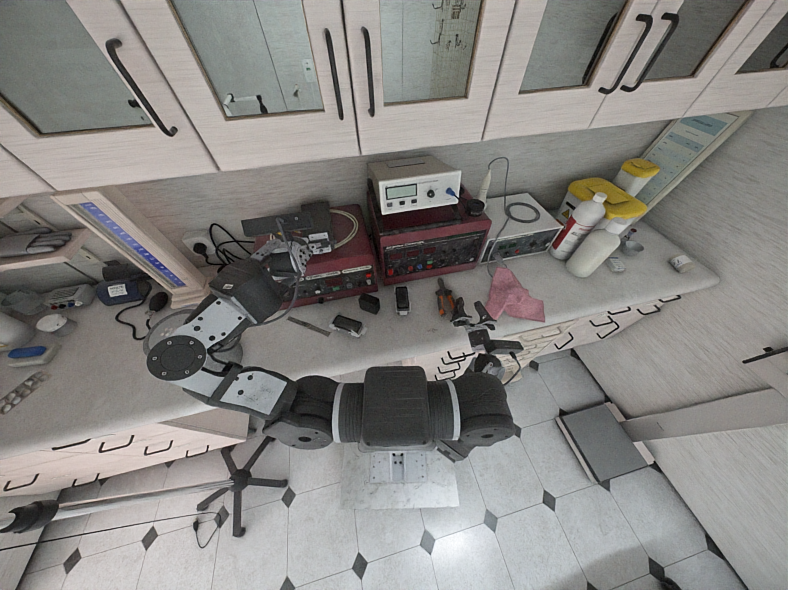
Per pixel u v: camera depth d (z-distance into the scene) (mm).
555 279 952
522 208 996
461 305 671
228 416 1221
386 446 361
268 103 493
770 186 801
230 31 409
